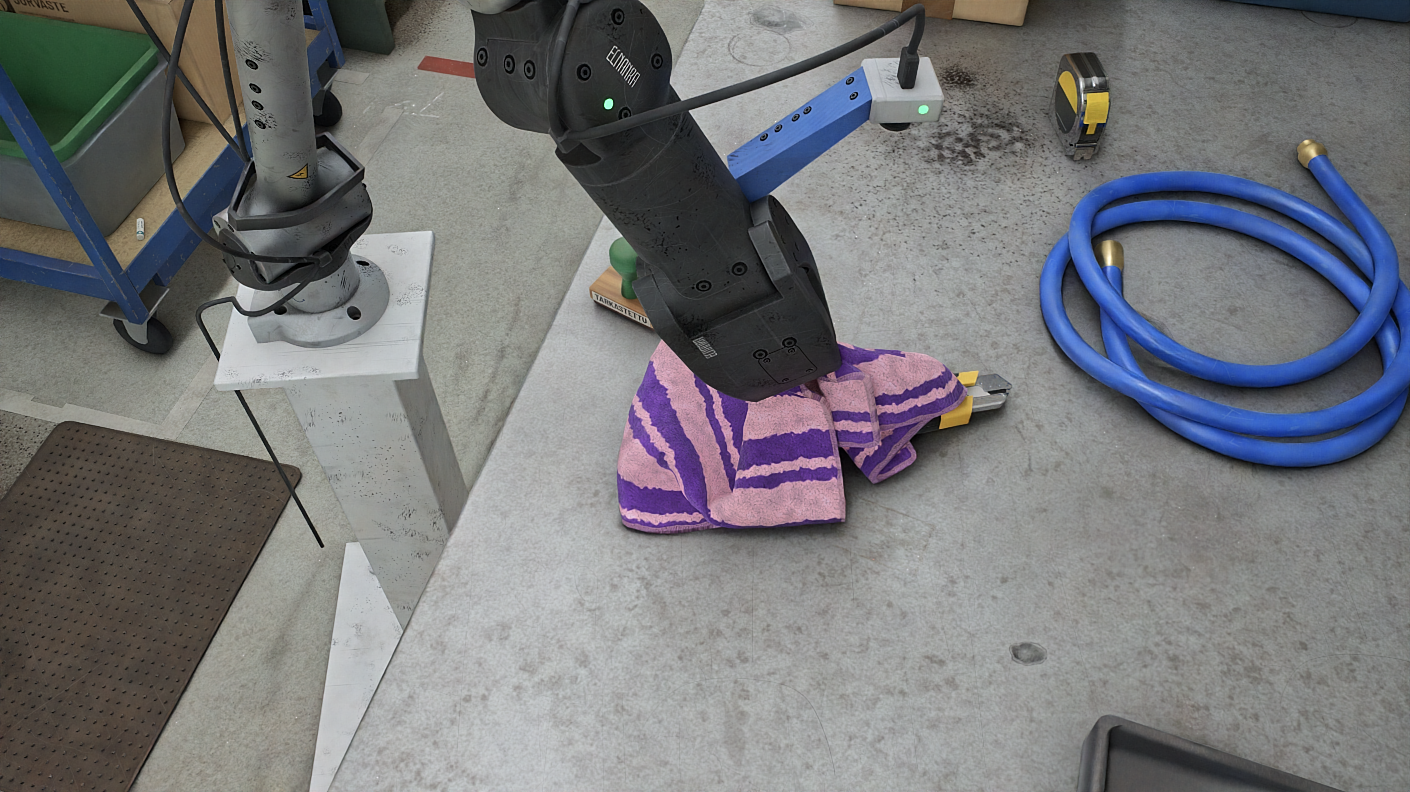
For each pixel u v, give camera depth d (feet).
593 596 2.277
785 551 2.333
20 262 5.789
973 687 2.142
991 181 3.027
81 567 5.517
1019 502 2.396
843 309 2.749
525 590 2.288
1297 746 2.059
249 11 2.232
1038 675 2.154
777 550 2.335
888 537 2.349
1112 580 2.277
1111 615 2.229
